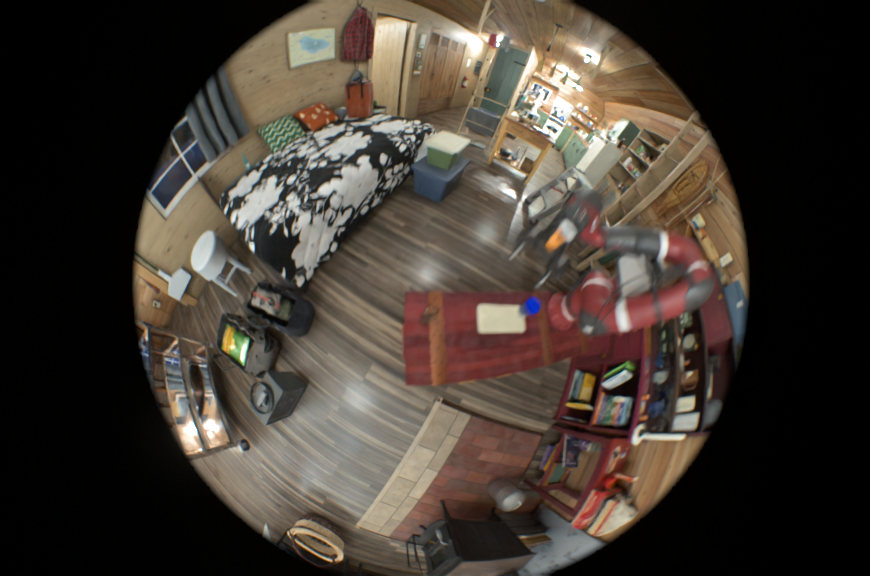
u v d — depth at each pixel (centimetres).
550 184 169.9
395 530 47.4
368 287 125.5
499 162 242.5
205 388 43.2
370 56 93.2
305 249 90.8
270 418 53.3
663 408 39.3
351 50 71.1
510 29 84.5
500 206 190.5
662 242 26.1
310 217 82.2
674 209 71.8
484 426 98.7
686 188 49.3
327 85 97.4
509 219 184.1
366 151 101.7
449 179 143.5
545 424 104.0
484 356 70.2
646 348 61.2
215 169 53.3
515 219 186.5
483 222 173.2
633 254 34.9
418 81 198.7
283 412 65.7
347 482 64.0
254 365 65.3
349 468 70.1
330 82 96.8
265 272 110.3
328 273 123.2
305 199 77.2
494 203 190.5
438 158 138.9
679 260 21.8
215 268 64.9
